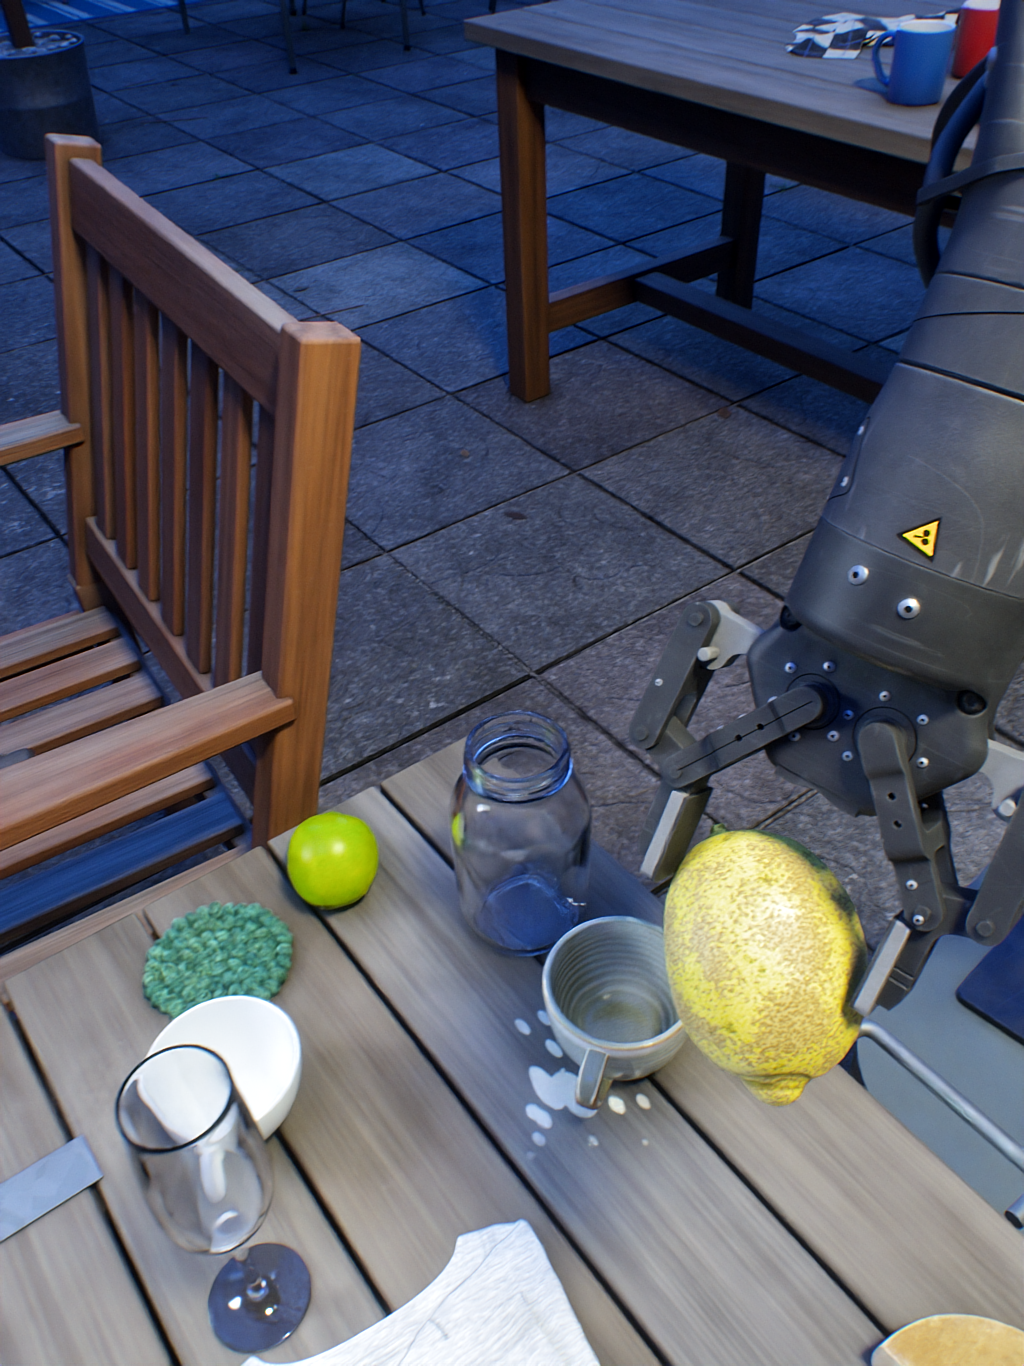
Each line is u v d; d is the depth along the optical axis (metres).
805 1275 0.654
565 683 1.884
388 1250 0.672
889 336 2.848
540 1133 0.723
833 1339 0.628
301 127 4.452
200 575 1.048
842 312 2.959
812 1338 0.629
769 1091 0.402
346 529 2.265
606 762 1.740
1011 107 0.312
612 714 1.822
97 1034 0.790
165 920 0.862
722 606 0.409
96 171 1.091
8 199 3.898
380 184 3.892
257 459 0.887
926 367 0.336
